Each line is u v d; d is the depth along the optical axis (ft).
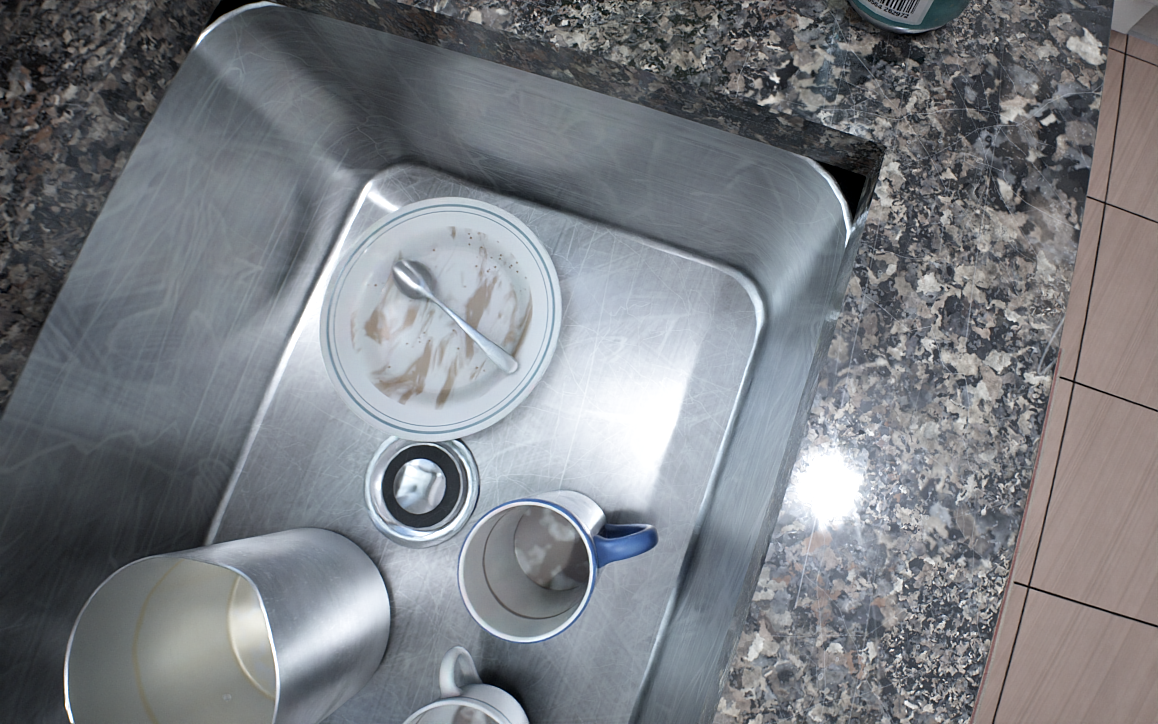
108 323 0.948
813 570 0.681
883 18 0.786
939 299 0.750
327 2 0.904
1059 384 3.684
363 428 1.357
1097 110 0.811
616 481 1.336
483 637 1.263
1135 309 3.792
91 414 0.957
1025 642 3.355
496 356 1.327
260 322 1.292
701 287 1.432
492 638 1.262
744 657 0.660
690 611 1.090
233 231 1.151
